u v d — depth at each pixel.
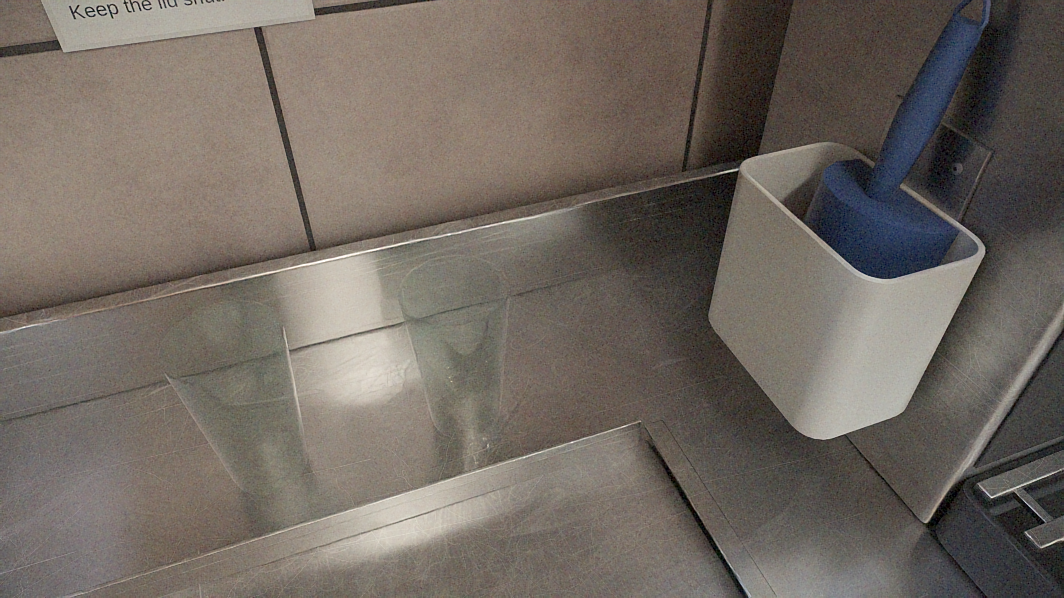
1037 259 0.424
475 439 0.633
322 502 0.587
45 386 0.643
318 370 0.696
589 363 0.701
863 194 0.483
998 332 0.460
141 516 0.578
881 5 0.487
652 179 0.762
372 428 0.643
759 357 0.544
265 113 0.602
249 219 0.657
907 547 0.554
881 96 0.505
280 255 0.691
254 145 0.616
